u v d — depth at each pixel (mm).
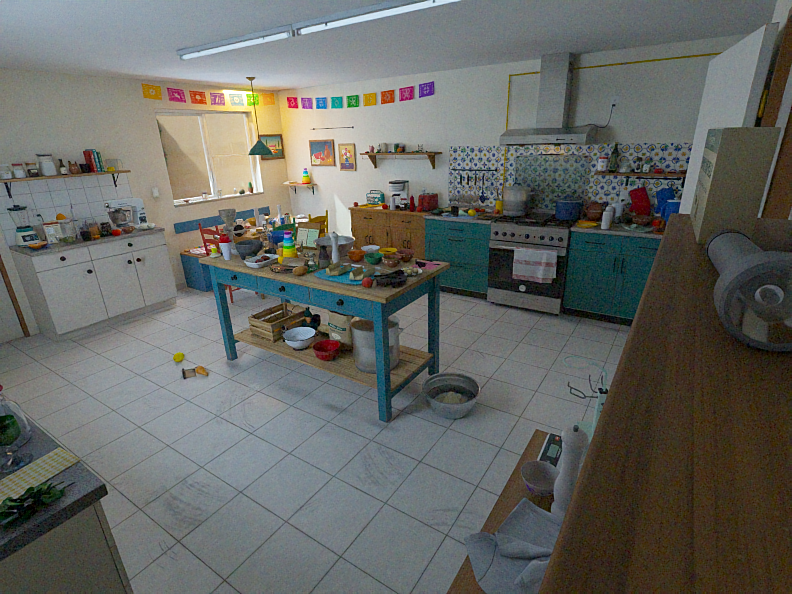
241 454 2551
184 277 5499
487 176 4866
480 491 2231
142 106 4742
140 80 4680
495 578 869
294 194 6662
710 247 287
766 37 1485
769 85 1601
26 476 1167
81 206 4422
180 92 5057
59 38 2800
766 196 1601
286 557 1913
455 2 2313
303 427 2772
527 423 2740
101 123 4446
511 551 901
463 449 2532
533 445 1238
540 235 4105
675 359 180
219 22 2549
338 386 3217
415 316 4416
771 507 109
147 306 4728
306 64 4081
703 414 145
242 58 3681
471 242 4587
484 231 4471
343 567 1860
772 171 1570
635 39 3432
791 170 1548
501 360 3508
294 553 1930
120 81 4523
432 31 2944
